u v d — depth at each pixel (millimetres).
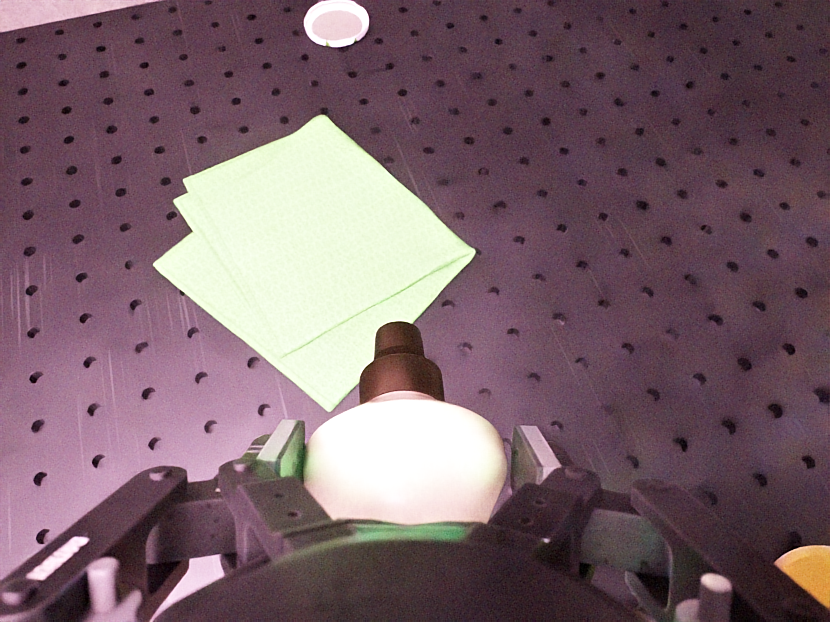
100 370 583
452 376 581
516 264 641
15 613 92
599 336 601
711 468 540
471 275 634
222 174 689
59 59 795
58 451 546
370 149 716
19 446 548
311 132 710
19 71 777
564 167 704
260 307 600
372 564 63
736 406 568
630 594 503
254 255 627
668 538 127
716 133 730
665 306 618
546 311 615
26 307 615
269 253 628
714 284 630
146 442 550
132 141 721
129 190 686
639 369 585
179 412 563
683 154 714
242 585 66
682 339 600
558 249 650
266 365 586
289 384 577
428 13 833
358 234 644
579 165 705
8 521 517
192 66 782
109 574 105
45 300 619
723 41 808
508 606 57
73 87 763
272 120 737
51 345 595
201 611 67
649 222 667
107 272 635
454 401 569
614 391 574
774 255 655
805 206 678
